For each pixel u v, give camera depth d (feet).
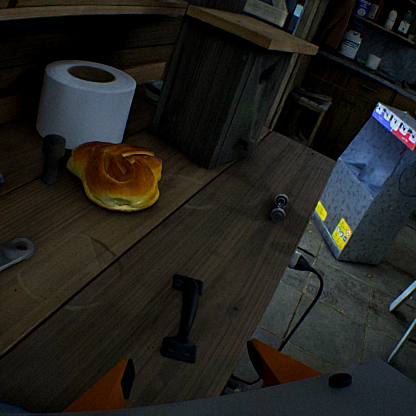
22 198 1.652
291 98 10.385
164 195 2.026
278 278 1.760
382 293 7.078
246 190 2.337
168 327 1.351
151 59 3.365
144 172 1.828
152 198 1.816
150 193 1.822
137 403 1.073
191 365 1.247
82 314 1.276
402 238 9.233
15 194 1.658
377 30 11.361
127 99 2.129
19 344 1.096
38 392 0.990
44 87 2.019
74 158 1.867
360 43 10.796
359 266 7.610
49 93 1.988
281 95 10.152
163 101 2.457
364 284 7.153
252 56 2.066
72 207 1.717
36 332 1.154
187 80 2.314
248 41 2.027
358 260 7.678
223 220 2.006
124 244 1.632
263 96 2.408
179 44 2.283
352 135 11.330
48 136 1.715
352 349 5.646
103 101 2.006
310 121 11.674
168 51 3.558
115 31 2.710
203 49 2.198
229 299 1.559
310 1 9.011
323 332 5.792
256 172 2.578
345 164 7.831
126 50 2.958
